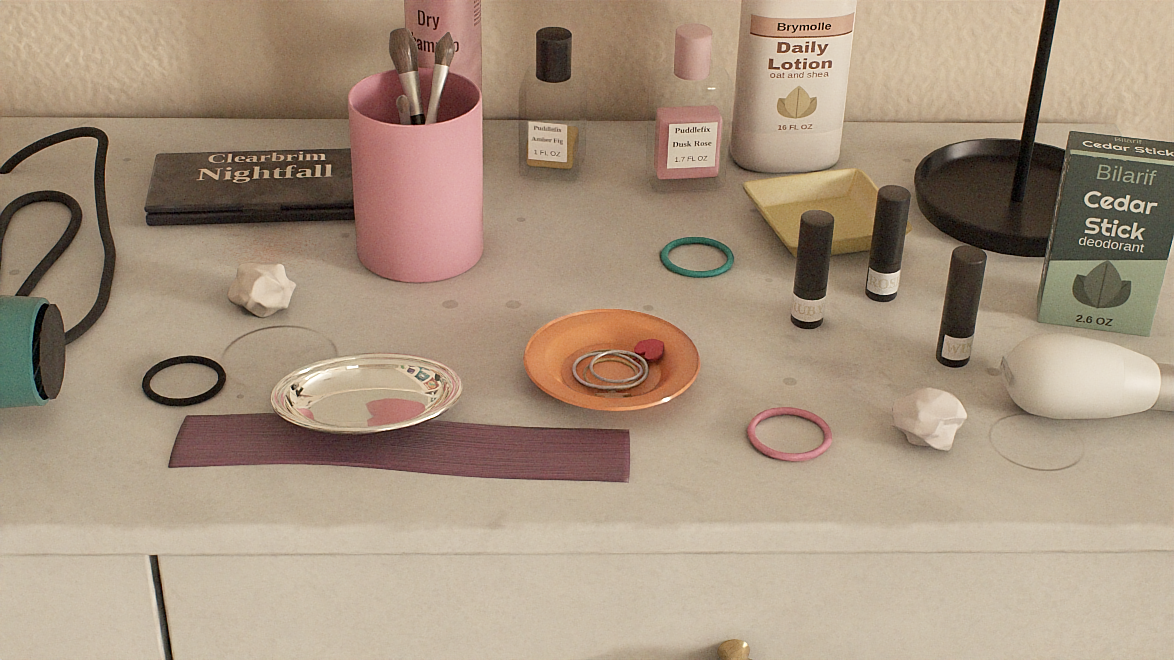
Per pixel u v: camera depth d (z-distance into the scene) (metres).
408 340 1.023
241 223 1.131
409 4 1.134
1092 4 1.245
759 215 1.155
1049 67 1.271
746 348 1.024
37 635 0.924
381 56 1.250
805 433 0.956
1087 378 0.945
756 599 0.926
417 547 0.891
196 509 0.891
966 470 0.932
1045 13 1.094
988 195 1.172
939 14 1.245
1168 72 1.276
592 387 0.975
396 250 1.063
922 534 0.896
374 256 1.074
